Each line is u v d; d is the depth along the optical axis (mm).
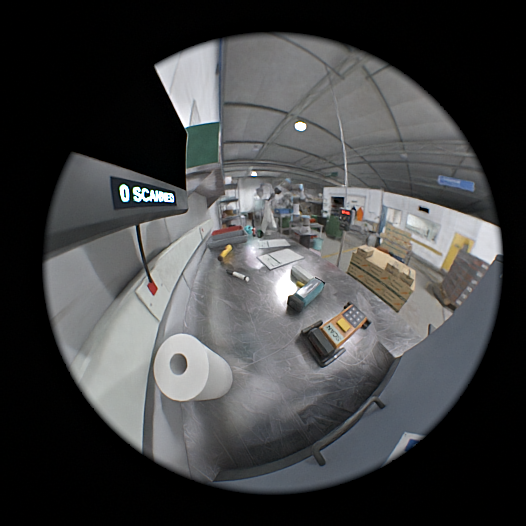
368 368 110
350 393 78
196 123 226
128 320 52
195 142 213
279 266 528
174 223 332
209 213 1188
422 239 1850
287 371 157
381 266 1037
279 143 3858
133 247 112
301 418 58
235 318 288
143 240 149
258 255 650
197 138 204
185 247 361
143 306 96
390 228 2329
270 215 1023
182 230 418
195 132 178
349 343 187
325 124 1716
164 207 112
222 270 518
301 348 205
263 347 213
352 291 350
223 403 80
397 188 4530
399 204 2600
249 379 140
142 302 96
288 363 175
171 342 106
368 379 87
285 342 224
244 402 91
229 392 106
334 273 463
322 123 1705
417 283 1174
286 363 175
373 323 212
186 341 118
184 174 166
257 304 338
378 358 118
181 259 313
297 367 164
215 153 289
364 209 4931
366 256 1233
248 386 125
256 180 12358
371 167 3695
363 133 1355
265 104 1031
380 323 201
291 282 429
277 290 393
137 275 112
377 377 79
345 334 181
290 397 103
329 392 96
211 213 1339
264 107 1133
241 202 13205
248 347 212
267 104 1034
